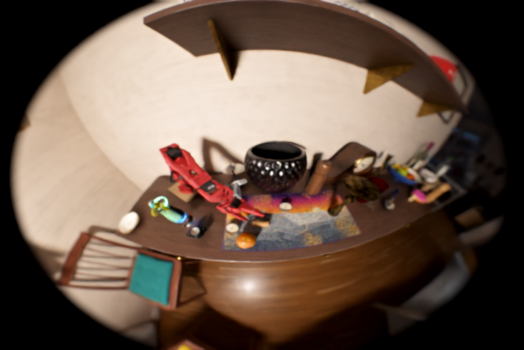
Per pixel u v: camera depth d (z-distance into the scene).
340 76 0.196
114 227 0.348
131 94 0.179
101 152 0.323
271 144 0.381
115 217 0.381
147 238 0.227
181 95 0.241
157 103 0.242
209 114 0.315
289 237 0.262
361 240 0.219
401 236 0.648
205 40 0.074
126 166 0.454
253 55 0.159
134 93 0.180
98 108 0.154
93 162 0.279
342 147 0.445
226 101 0.284
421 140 0.345
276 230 0.283
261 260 0.210
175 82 0.198
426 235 0.497
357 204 0.333
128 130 0.292
